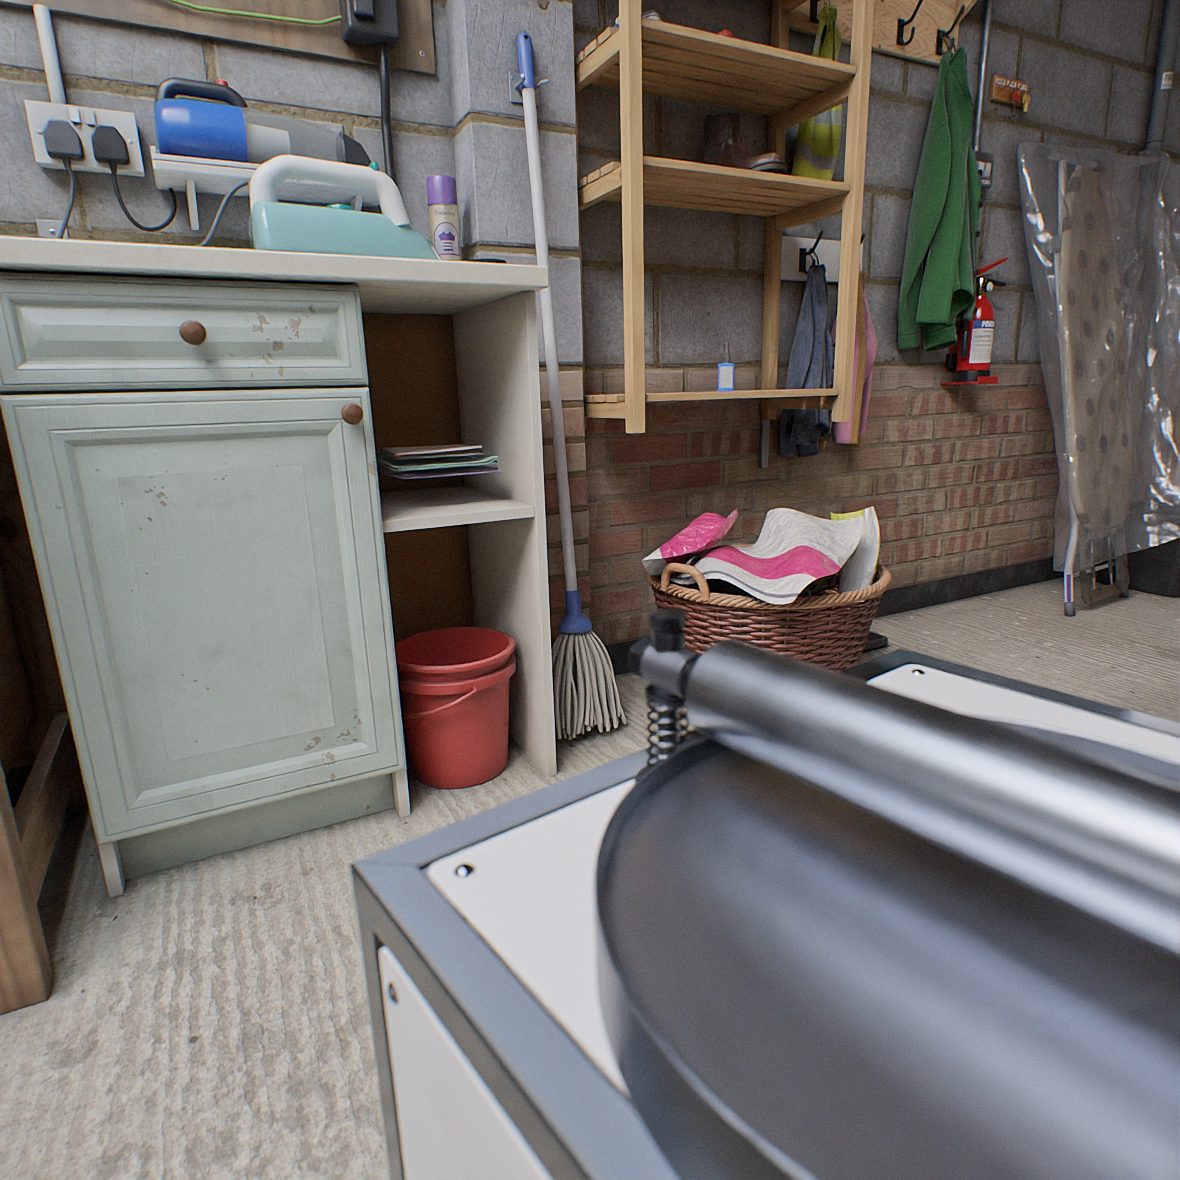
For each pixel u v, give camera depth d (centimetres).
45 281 91.7
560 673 153.3
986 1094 20.6
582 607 173.4
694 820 34.1
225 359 103.0
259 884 114.0
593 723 157.4
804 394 168.1
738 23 171.8
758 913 27.9
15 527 123.3
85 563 99.9
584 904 33.7
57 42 118.7
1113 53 231.7
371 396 151.0
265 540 109.6
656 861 31.2
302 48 132.8
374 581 118.1
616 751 153.1
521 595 142.6
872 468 221.4
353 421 108.8
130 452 100.1
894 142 199.7
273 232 104.3
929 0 193.0
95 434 97.4
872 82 192.4
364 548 116.3
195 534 105.2
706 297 183.1
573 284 155.6
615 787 43.5
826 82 160.2
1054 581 272.8
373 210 144.8
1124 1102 20.3
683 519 193.8
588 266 167.4
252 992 93.3
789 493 208.6
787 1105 20.5
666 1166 22.1
